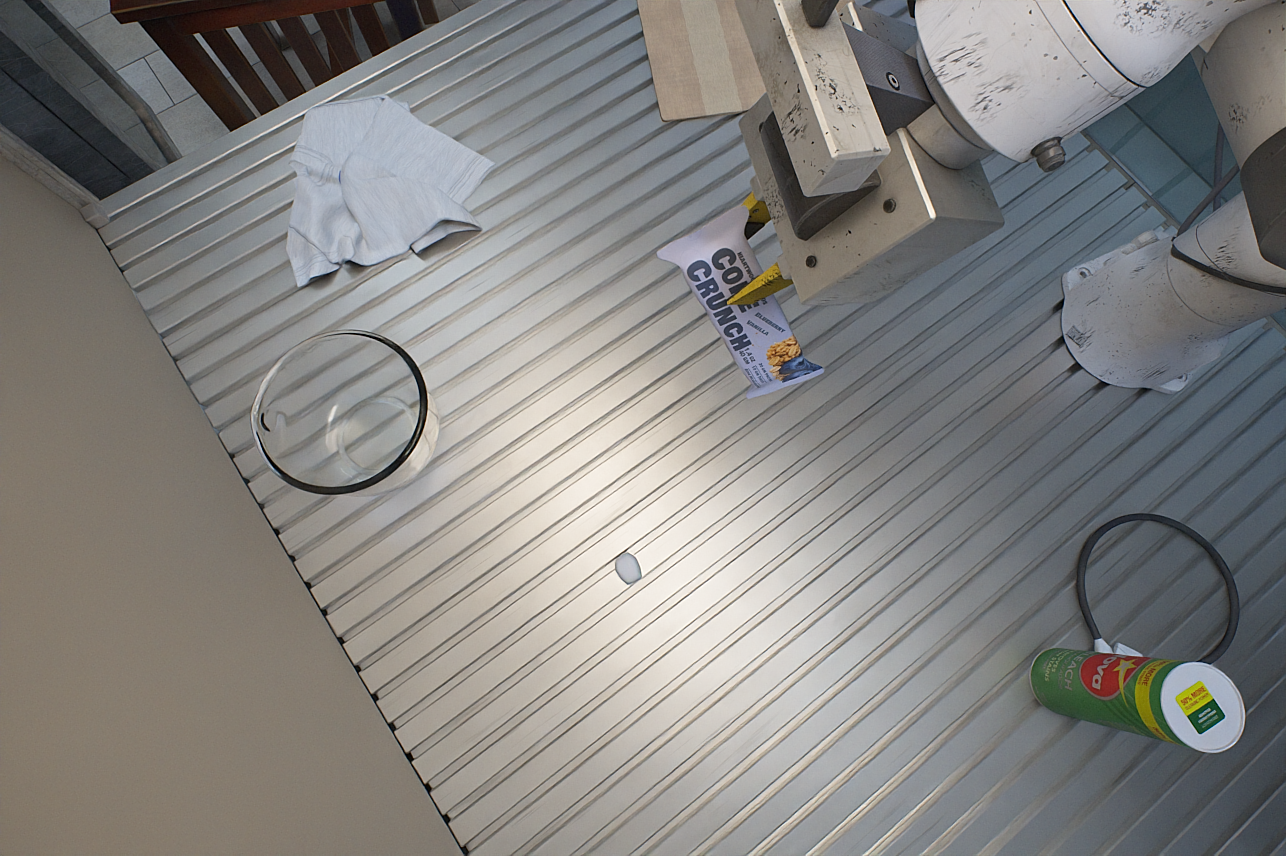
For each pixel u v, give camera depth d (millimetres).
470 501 711
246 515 660
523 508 713
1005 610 703
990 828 649
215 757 408
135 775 347
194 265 768
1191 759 681
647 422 743
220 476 662
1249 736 680
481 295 773
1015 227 822
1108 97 245
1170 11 217
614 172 820
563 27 880
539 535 708
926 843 644
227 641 496
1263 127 245
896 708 674
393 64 849
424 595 685
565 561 711
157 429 605
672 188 818
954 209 291
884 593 703
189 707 415
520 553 711
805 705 672
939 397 774
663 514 715
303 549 701
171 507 543
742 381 757
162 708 394
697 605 693
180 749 386
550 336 762
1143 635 702
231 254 773
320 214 753
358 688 644
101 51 1906
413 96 837
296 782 465
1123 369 749
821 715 670
